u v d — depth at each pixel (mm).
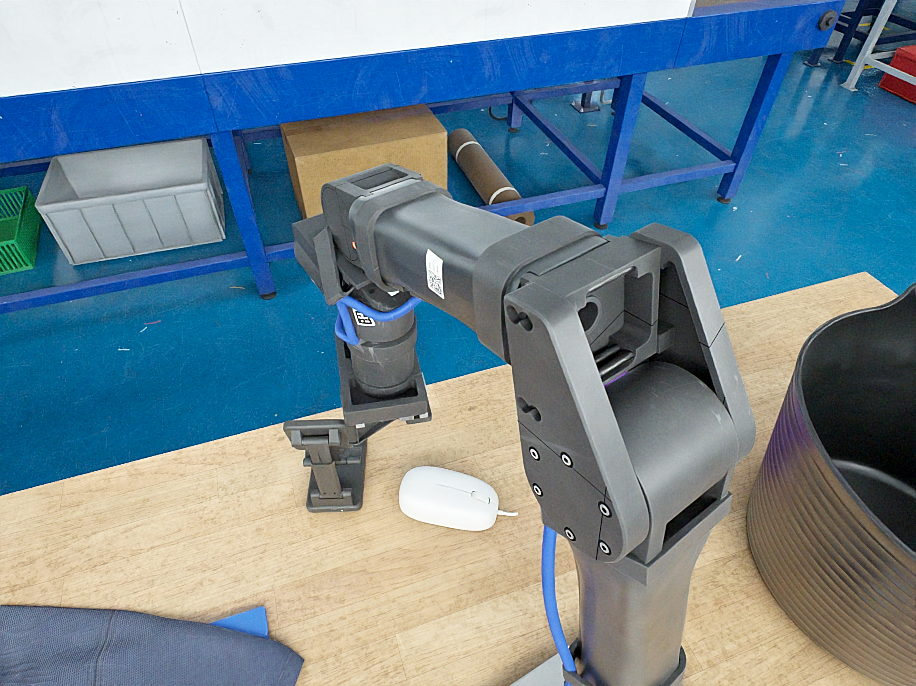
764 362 819
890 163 2884
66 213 2127
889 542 399
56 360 1922
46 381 1858
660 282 263
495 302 249
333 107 1694
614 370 258
